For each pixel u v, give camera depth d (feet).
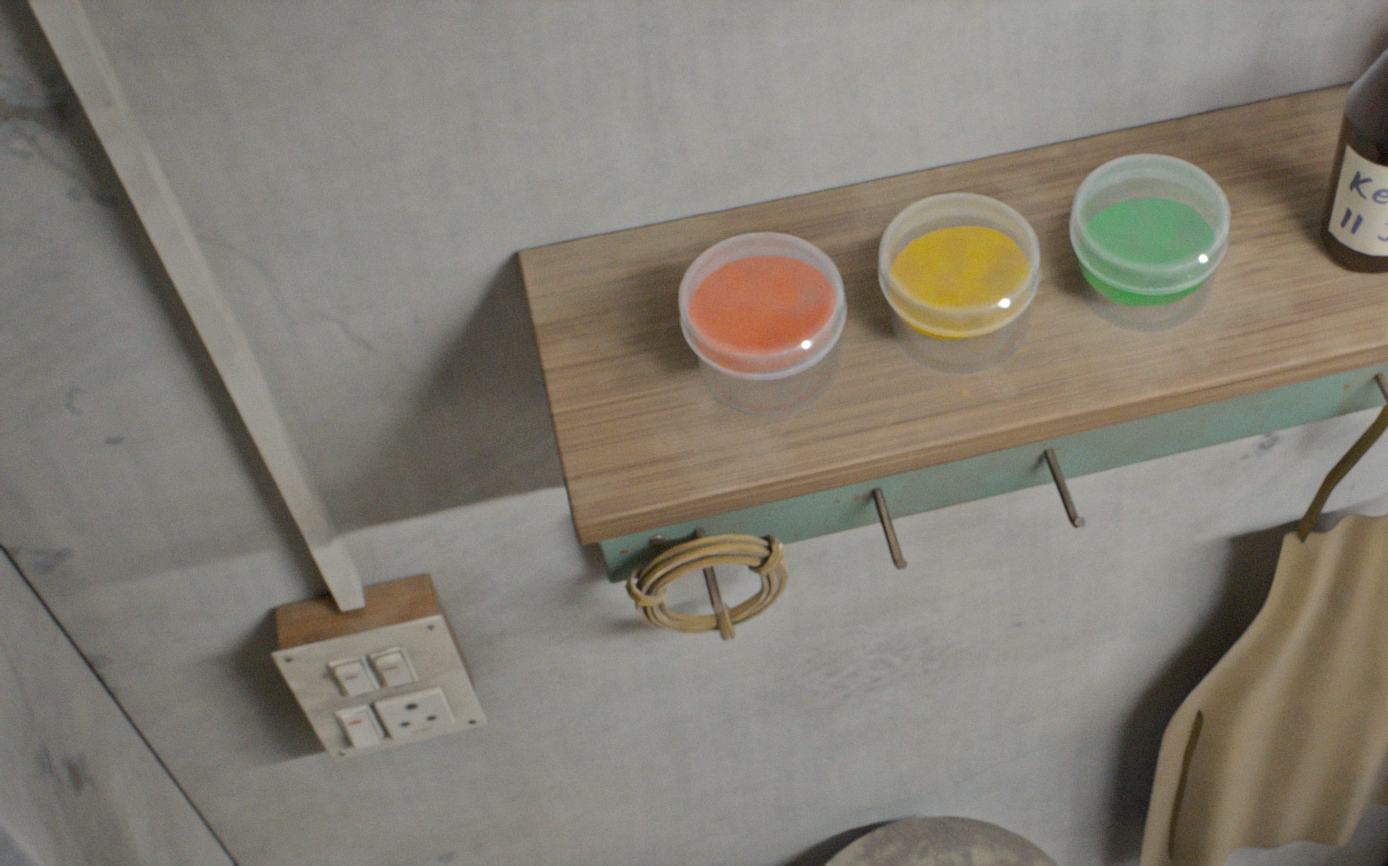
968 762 6.355
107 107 3.354
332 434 4.264
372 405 4.224
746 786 6.069
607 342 3.843
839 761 6.106
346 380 4.142
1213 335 3.875
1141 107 4.141
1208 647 6.170
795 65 3.784
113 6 3.289
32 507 4.199
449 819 5.727
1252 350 3.857
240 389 3.972
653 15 3.597
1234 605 5.997
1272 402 5.032
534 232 3.947
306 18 3.405
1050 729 6.326
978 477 4.936
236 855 5.561
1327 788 6.763
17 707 4.140
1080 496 5.272
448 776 5.534
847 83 3.857
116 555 4.395
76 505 4.230
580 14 3.551
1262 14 4.023
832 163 4.019
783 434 3.735
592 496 3.655
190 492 4.293
